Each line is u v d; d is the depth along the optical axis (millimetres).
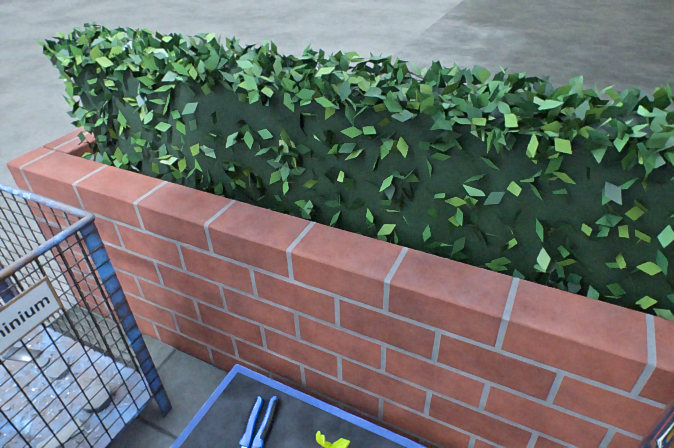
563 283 776
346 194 884
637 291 724
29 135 2473
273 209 978
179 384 1193
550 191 699
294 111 833
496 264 798
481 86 778
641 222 663
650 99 687
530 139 670
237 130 922
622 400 676
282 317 959
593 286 754
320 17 4460
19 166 1125
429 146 730
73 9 5126
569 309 700
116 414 1021
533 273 792
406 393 908
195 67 906
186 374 1217
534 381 735
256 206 952
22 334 723
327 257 815
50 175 1083
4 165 2206
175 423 1106
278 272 882
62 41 1056
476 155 721
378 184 837
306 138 854
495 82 753
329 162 861
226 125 928
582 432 748
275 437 895
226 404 956
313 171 890
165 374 1219
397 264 794
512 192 700
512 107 712
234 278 961
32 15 4937
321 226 889
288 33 4014
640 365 629
